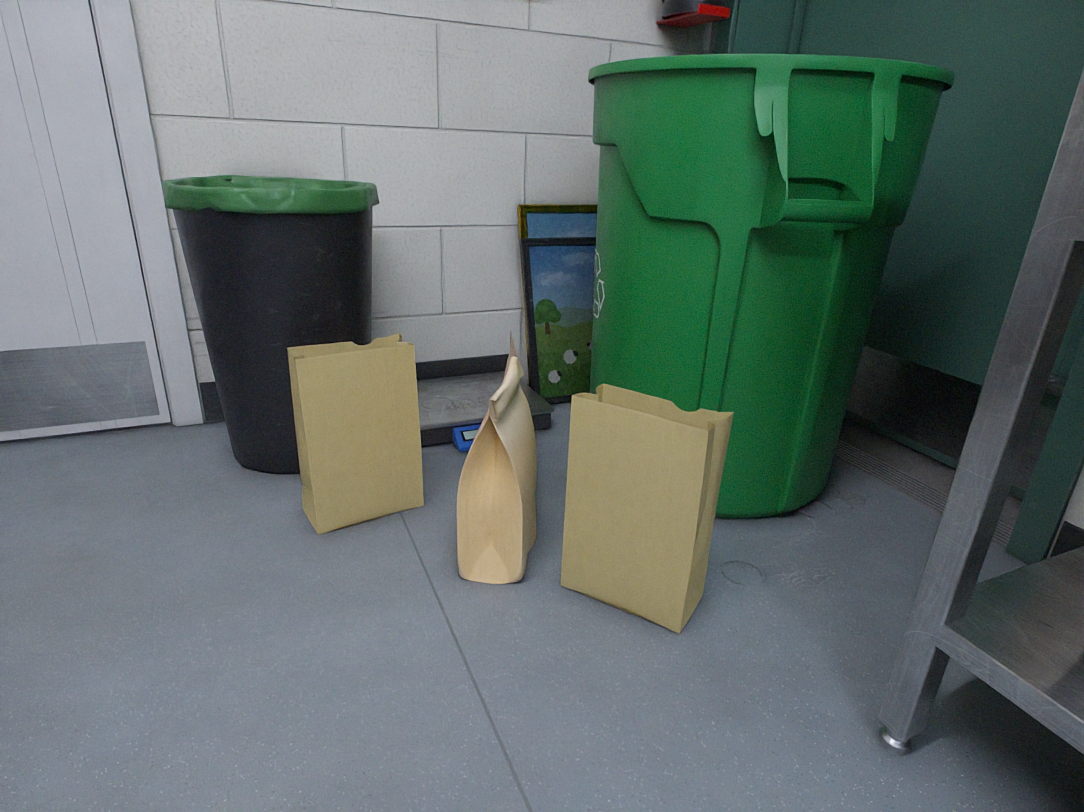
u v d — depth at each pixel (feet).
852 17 5.116
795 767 2.427
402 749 2.434
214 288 3.836
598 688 2.745
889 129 3.022
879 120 3.005
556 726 2.557
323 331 4.049
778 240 3.337
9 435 4.613
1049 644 2.151
